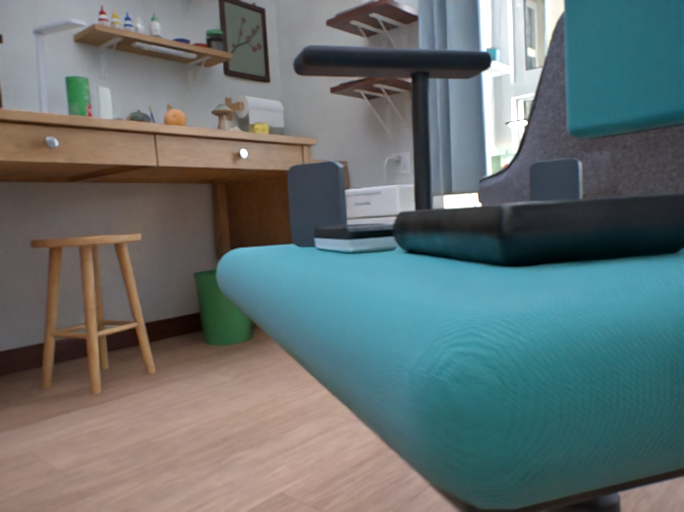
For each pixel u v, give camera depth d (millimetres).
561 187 560
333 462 1054
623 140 1119
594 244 210
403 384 131
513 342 121
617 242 212
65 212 2038
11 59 1912
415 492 924
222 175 2234
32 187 1958
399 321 147
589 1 581
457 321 129
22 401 1573
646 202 215
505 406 115
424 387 124
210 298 2118
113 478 1047
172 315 2359
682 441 129
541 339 122
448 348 123
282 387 1545
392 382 137
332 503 904
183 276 2397
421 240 285
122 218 2197
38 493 1009
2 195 1890
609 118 575
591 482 125
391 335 146
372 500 906
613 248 214
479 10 1999
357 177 2534
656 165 1128
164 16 2334
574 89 600
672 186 1136
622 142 1120
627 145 1121
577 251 210
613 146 1124
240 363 1838
